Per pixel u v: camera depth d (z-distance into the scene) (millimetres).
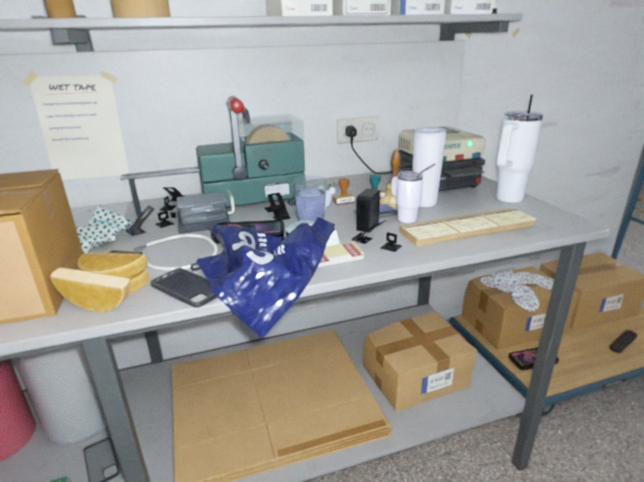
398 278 977
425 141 1167
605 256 2078
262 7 1332
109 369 836
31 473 1232
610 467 1482
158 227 1163
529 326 1783
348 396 1409
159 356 1638
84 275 784
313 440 1257
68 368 1232
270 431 1290
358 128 1490
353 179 1514
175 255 1009
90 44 1184
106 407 868
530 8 1611
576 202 2088
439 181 1335
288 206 1285
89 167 1283
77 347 1242
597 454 1528
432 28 1525
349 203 1297
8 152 1208
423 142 1171
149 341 1599
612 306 1908
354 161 1549
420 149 1184
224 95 1325
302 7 1114
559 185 2009
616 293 1881
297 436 1271
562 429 1628
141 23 965
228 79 1311
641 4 1752
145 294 856
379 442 1299
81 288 776
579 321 1890
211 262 937
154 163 1340
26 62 1140
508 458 1522
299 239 912
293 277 841
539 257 2160
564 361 1713
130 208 1301
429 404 1428
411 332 1518
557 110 1835
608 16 1730
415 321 1578
